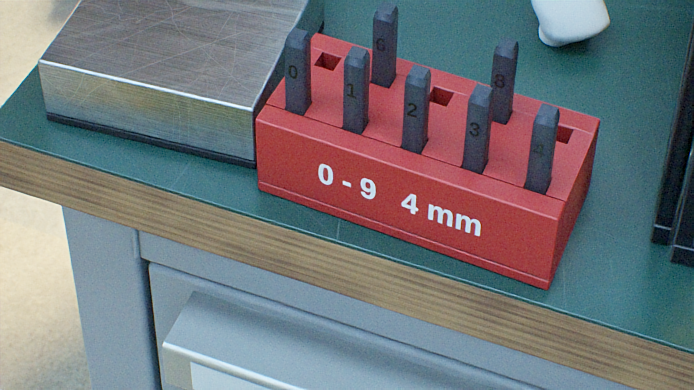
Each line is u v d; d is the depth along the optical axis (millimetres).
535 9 614
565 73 608
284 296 595
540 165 493
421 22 634
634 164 565
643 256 527
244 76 555
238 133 550
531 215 494
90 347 675
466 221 510
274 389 584
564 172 508
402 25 632
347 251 533
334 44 562
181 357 596
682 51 620
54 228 1695
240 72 557
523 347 527
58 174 572
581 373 552
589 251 529
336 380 584
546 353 524
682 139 489
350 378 585
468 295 521
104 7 587
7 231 1690
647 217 543
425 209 516
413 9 641
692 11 642
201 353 594
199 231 560
